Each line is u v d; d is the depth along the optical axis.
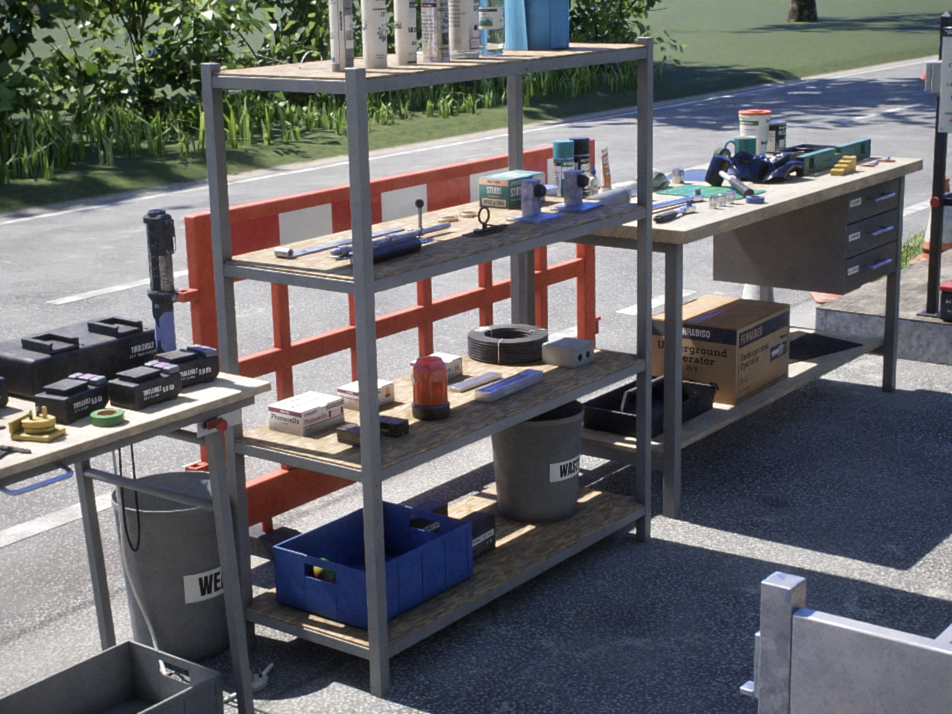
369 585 3.529
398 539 4.078
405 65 3.587
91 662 3.483
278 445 3.648
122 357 3.269
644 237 4.272
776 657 1.829
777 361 5.342
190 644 3.772
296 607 3.791
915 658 1.722
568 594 4.143
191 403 3.083
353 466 3.488
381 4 3.473
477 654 3.800
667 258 4.495
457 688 3.626
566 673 3.689
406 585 3.737
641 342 4.349
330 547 3.952
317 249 3.691
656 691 3.589
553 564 4.107
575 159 4.897
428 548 3.785
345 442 3.645
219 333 3.652
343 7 3.384
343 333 4.613
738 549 4.426
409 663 3.760
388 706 3.547
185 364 3.184
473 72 3.557
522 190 4.055
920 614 3.969
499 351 4.310
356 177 3.296
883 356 5.927
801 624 1.800
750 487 4.933
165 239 3.202
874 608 4.012
